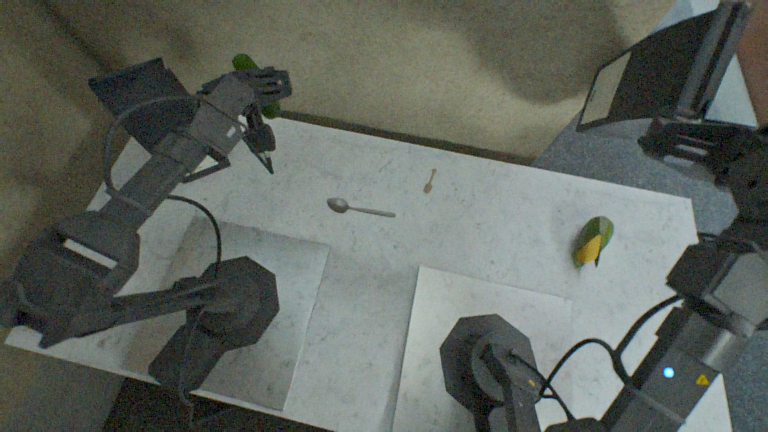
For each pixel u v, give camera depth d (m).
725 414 0.699
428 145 1.066
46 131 0.922
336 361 0.725
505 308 0.764
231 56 0.887
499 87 0.797
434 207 0.875
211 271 0.702
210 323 0.661
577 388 0.713
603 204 0.888
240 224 0.846
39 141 0.910
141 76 0.622
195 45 0.878
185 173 0.427
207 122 0.441
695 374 0.282
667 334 0.294
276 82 0.610
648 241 0.849
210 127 0.443
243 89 0.483
